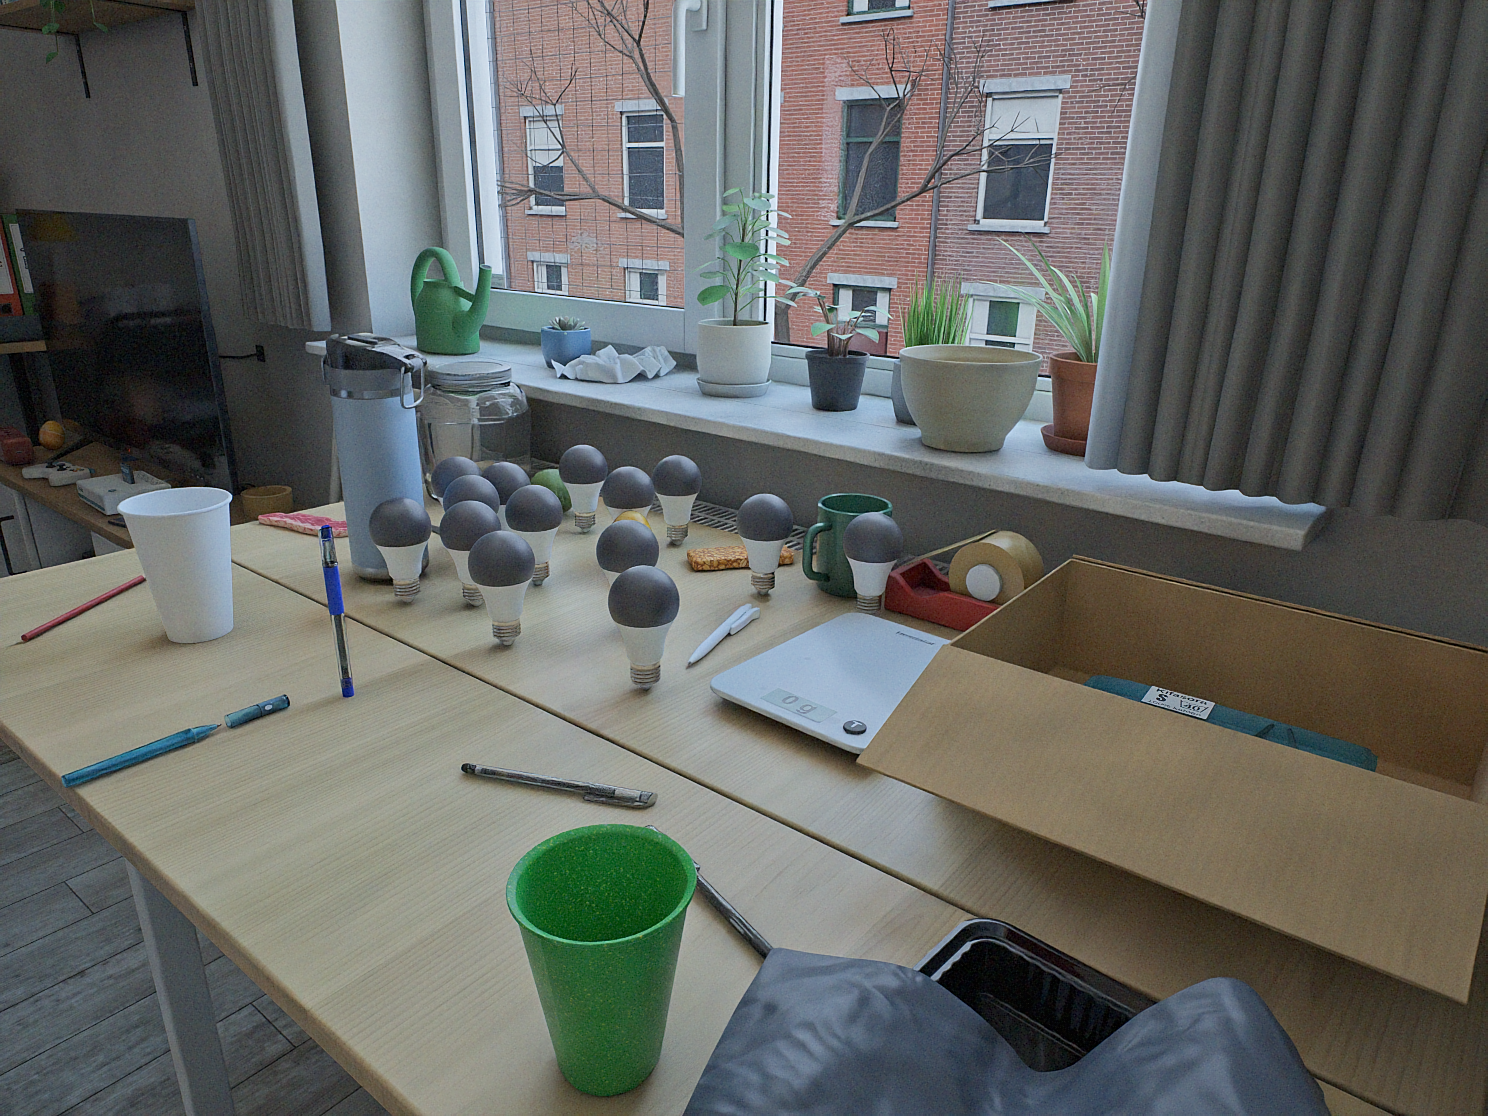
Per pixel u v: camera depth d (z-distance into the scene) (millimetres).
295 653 892
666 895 472
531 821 659
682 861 458
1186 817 535
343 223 1890
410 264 1954
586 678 858
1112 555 1117
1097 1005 478
